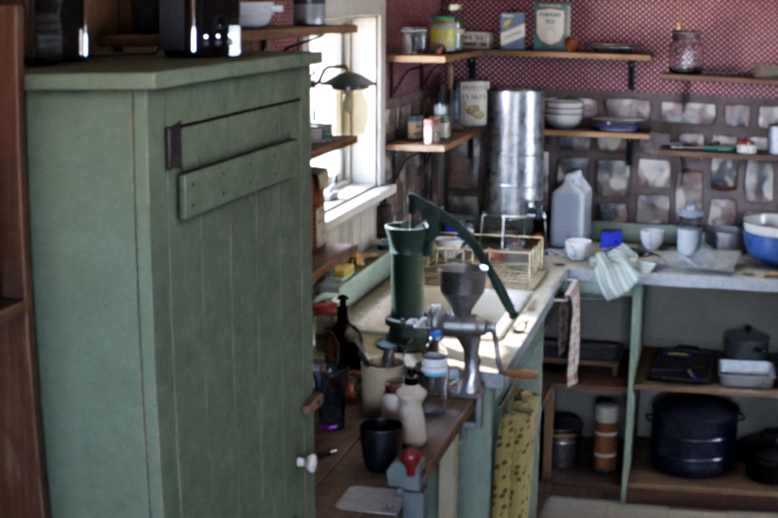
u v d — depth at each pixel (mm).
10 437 1637
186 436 1715
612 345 4953
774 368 4581
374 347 3480
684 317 5054
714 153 4672
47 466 1681
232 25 1926
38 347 1646
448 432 2849
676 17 4825
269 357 2030
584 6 4908
